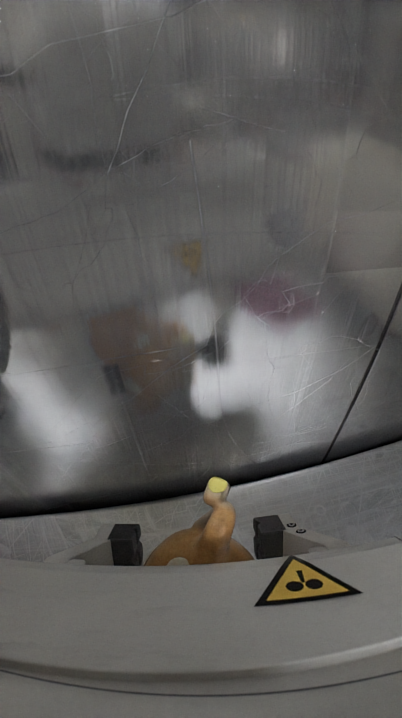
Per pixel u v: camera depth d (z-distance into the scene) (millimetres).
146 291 95
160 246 86
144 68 55
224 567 77
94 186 71
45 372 109
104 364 112
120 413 132
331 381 144
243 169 75
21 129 58
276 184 79
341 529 164
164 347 111
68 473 158
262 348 121
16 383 110
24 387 112
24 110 56
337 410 164
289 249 93
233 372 127
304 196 82
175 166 72
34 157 63
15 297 87
